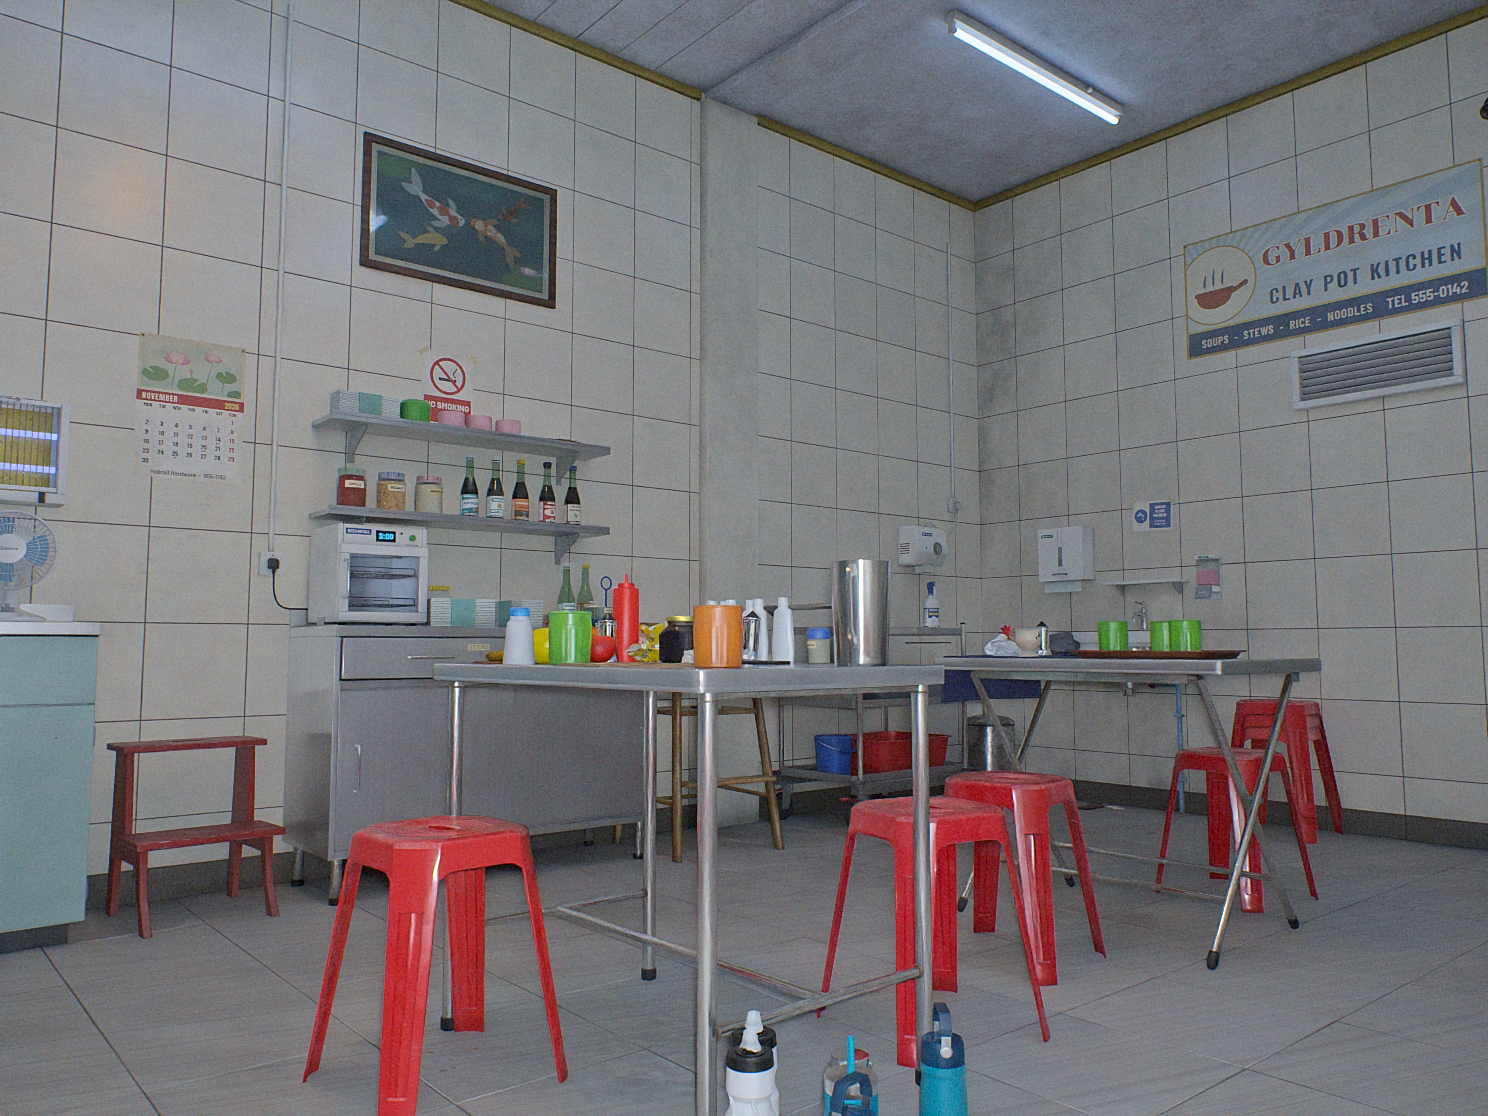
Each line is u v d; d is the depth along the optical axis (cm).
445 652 355.1
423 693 351.3
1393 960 272.3
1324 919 312.9
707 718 166.4
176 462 349.0
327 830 329.7
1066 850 418.8
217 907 328.6
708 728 166.3
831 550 536.0
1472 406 430.7
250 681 359.1
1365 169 466.2
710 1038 162.4
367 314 393.0
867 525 553.8
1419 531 442.7
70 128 336.3
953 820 215.7
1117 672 284.9
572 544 425.7
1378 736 450.2
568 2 431.0
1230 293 508.7
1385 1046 213.9
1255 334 498.5
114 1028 224.7
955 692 340.1
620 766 399.9
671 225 485.4
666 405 476.8
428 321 407.9
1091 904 277.6
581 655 207.2
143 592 340.6
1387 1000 241.4
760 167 522.7
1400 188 455.0
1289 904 298.6
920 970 195.3
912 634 489.8
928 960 196.2
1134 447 542.6
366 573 357.5
